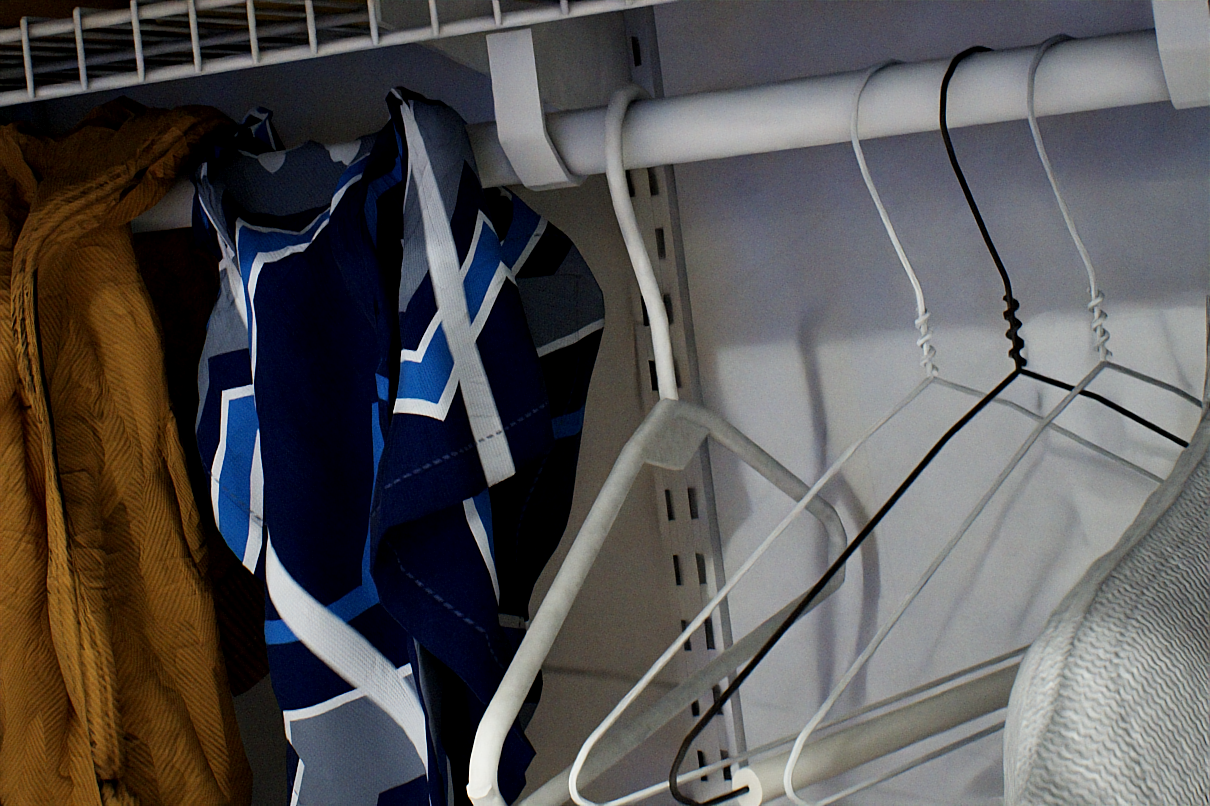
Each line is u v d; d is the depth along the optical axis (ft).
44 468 3.031
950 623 3.636
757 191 3.746
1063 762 1.916
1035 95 2.656
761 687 3.746
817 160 3.710
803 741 2.212
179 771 2.852
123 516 2.915
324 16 3.406
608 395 3.839
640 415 3.819
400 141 2.816
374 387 2.871
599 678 3.846
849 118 2.732
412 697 2.840
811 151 3.714
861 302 3.685
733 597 3.763
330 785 2.799
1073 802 1.897
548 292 3.122
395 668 2.848
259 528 2.912
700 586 3.728
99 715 2.754
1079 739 1.926
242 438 2.914
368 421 2.875
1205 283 3.496
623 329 3.829
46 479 2.794
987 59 2.685
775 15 3.734
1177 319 3.511
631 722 2.599
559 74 3.453
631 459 2.682
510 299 2.783
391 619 2.866
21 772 2.994
